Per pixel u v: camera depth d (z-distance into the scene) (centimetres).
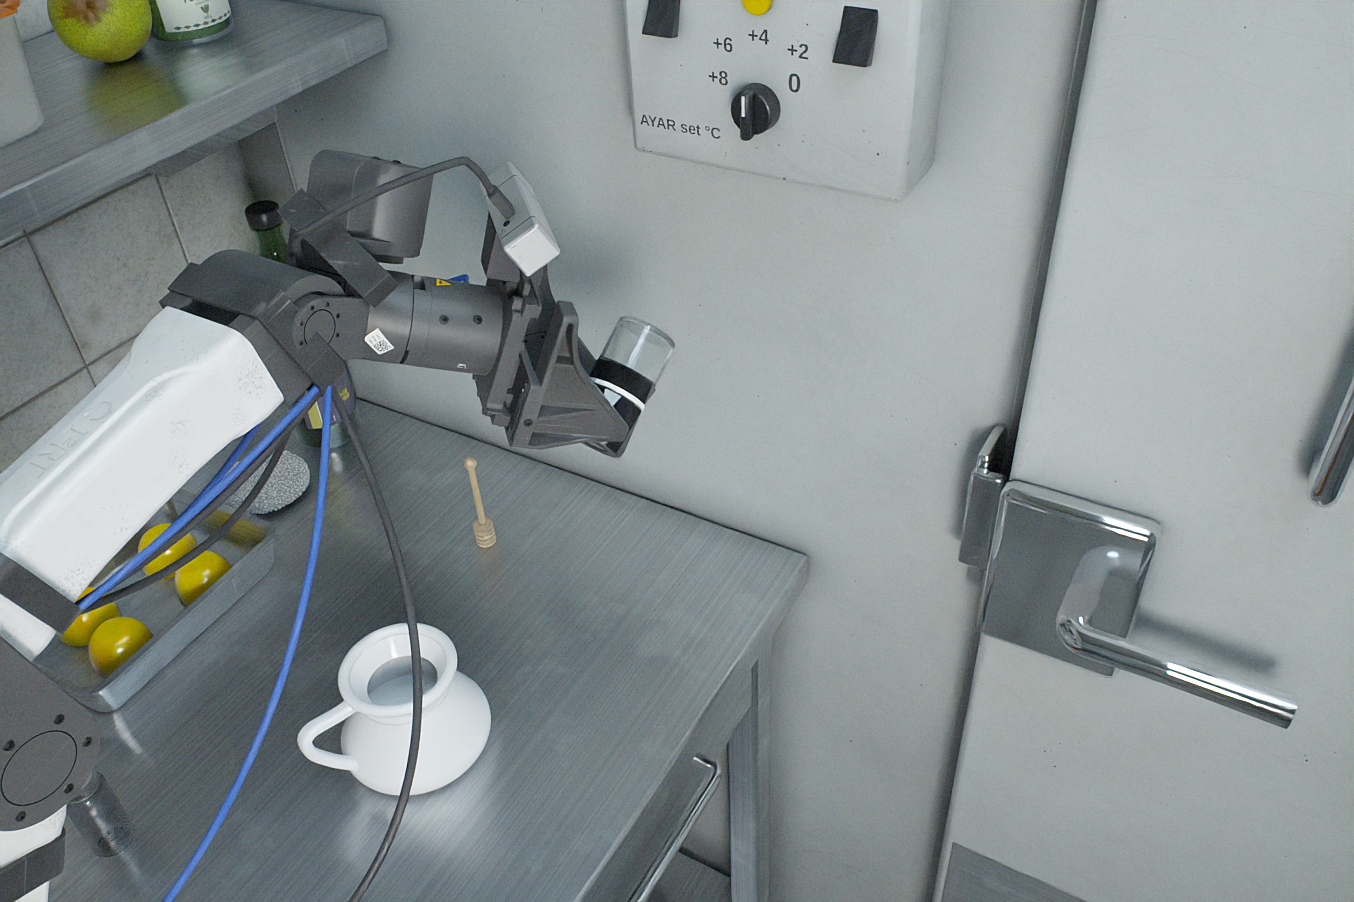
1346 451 65.2
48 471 52.7
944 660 112.2
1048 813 105.5
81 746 54.3
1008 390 90.2
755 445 108.3
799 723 130.8
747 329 100.4
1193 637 85.2
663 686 100.3
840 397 99.5
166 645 103.6
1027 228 81.5
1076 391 78.1
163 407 55.3
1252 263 67.1
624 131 94.7
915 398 95.4
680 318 103.7
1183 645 86.1
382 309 66.6
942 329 90.1
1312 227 64.3
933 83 76.2
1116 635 85.7
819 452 104.6
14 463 53.7
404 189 65.1
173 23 94.4
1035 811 106.2
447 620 107.8
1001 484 88.2
